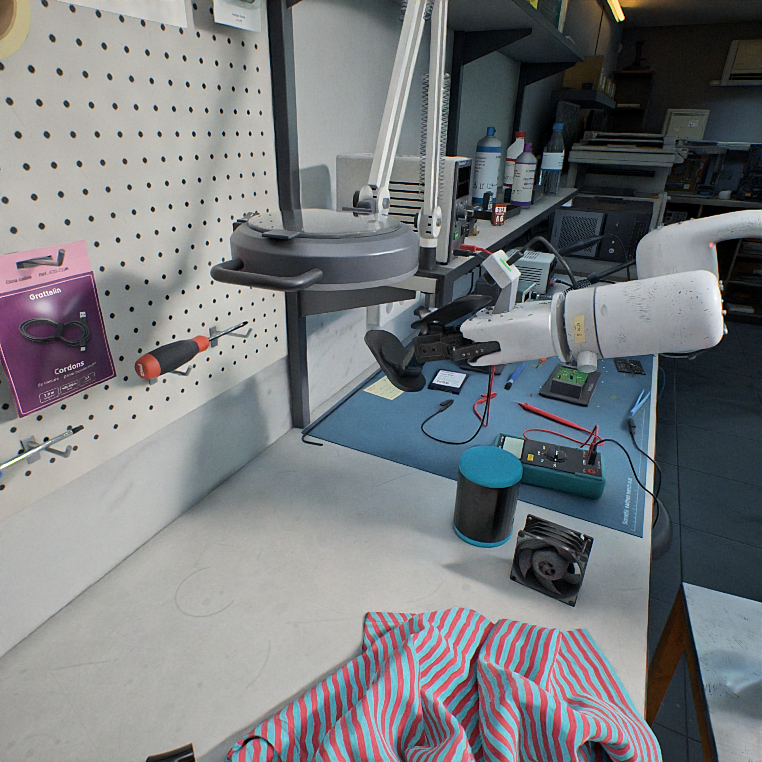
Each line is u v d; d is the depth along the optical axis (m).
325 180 0.903
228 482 0.819
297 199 0.794
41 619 0.585
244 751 0.447
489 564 0.677
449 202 0.757
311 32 0.785
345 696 0.493
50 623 0.584
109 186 0.526
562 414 1.034
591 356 0.519
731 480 2.344
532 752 0.444
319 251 0.383
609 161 2.369
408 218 0.791
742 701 0.704
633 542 0.719
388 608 0.612
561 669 0.542
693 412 2.907
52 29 0.448
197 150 0.616
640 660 0.559
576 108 2.513
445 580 0.652
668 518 1.188
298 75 0.780
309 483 0.821
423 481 0.832
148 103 0.545
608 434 0.969
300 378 0.915
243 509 0.763
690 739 1.339
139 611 0.601
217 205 0.663
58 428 0.533
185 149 0.600
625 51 4.421
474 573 0.663
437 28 0.603
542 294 1.777
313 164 0.862
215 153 0.641
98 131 0.503
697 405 2.982
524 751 0.442
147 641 0.566
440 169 0.689
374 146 1.031
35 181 0.462
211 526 0.729
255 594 0.626
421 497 0.796
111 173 0.525
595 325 0.510
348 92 0.909
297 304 0.856
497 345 0.555
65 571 0.600
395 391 1.106
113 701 0.507
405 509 0.771
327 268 0.386
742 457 2.513
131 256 0.566
